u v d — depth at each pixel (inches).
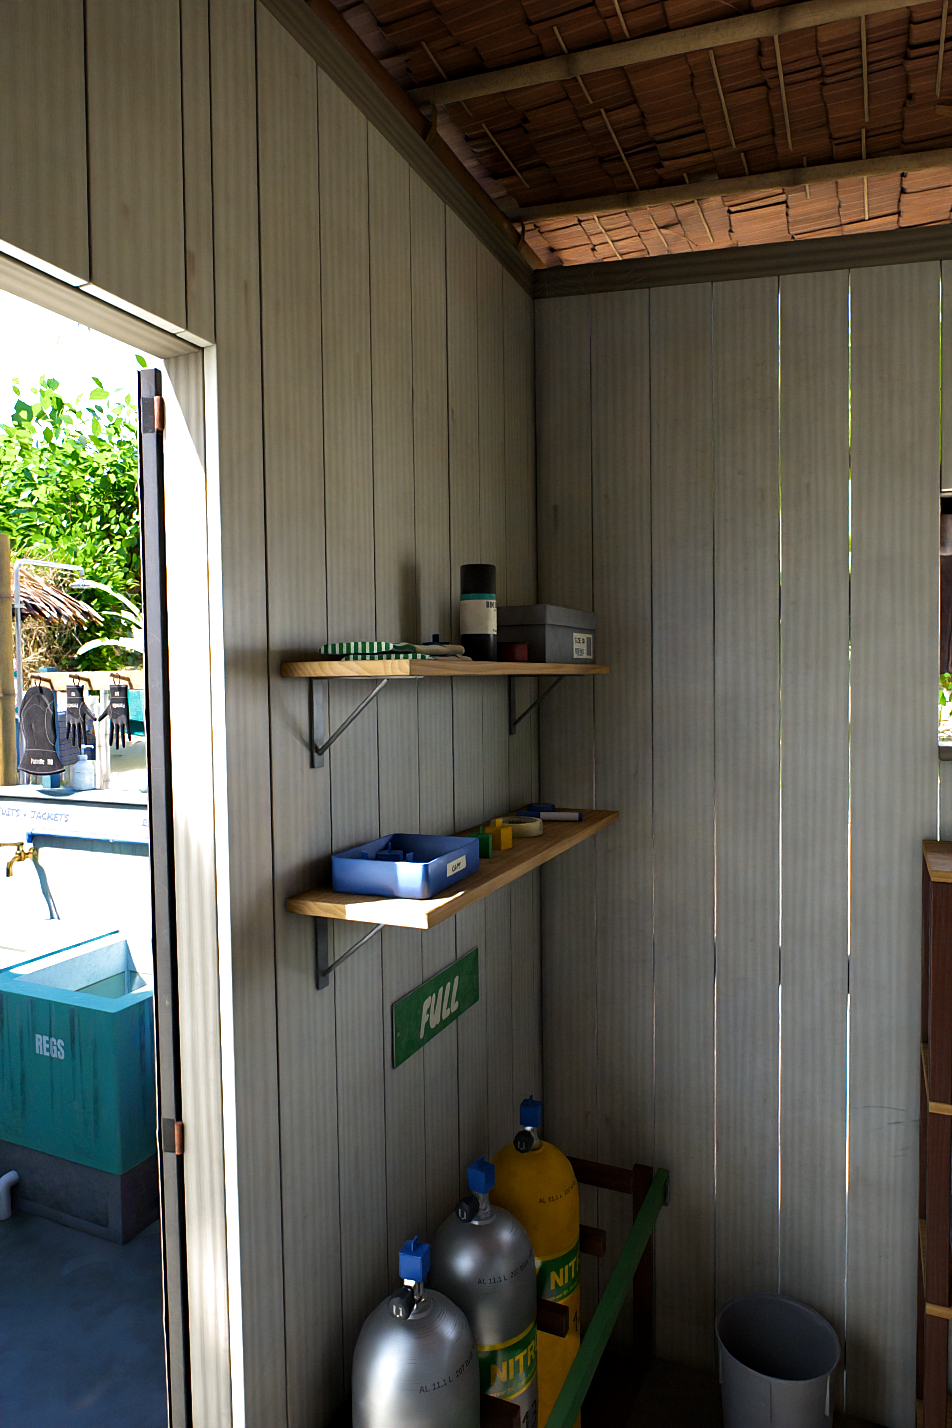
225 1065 43.27
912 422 67.97
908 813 69.22
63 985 113.31
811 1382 63.89
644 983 78.67
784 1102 74.04
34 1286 90.22
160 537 43.60
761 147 67.33
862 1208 71.78
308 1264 48.66
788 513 72.03
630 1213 80.08
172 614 43.43
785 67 56.40
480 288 69.58
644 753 77.83
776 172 68.08
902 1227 70.58
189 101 39.90
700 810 75.97
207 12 40.93
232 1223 43.52
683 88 59.65
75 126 34.18
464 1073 67.28
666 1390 76.04
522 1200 62.55
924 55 54.21
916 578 68.31
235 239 42.88
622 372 77.25
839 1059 72.09
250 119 43.85
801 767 72.42
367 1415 46.50
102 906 129.04
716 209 75.44
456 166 66.13
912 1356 70.63
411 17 54.40
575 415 79.20
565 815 70.12
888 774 69.71
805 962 72.90
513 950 76.45
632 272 76.45
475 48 56.98
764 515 72.84
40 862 134.13
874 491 69.29
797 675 72.25
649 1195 73.38
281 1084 46.42
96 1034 96.37
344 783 51.94
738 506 73.67
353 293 52.62
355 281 52.81
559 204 75.35
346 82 51.67
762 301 72.19
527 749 79.38
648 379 76.33
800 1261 74.00
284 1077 46.65
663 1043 78.15
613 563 78.29
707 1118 76.79
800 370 71.19
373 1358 47.02
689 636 75.75
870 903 70.64
